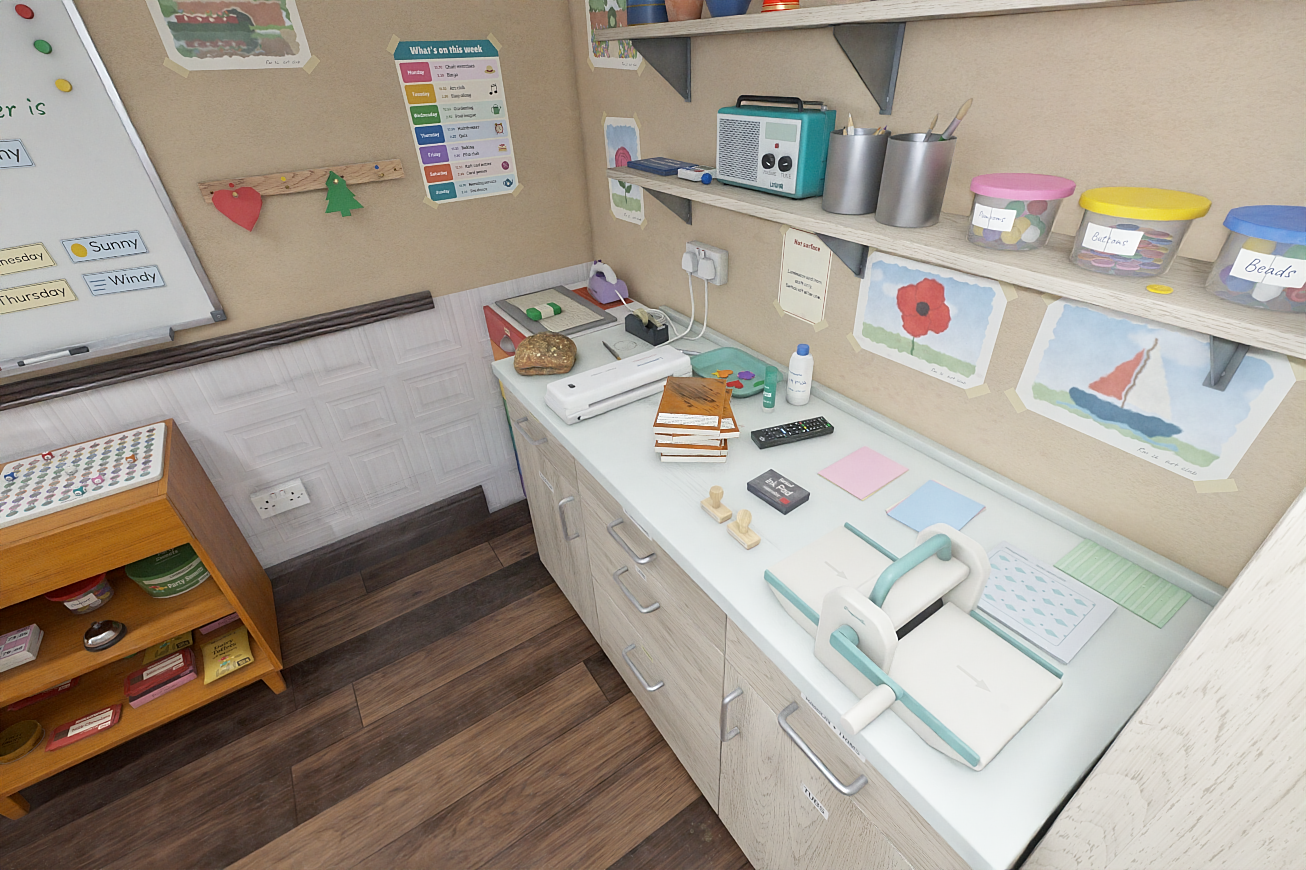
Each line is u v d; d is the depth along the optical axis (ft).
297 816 4.909
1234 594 1.326
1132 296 2.178
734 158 3.972
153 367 5.167
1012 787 2.162
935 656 2.435
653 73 5.053
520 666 6.023
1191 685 1.469
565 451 4.579
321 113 5.086
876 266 3.826
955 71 3.028
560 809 4.870
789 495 3.510
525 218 6.502
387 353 6.315
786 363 4.888
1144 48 2.400
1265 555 1.255
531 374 5.066
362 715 5.643
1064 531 3.253
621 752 5.245
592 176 6.542
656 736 5.354
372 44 5.071
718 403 4.020
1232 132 2.273
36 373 4.806
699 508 3.536
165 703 5.339
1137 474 2.957
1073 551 3.115
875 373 4.136
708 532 3.358
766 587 3.002
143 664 5.639
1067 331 3.000
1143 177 2.541
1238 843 1.505
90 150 4.387
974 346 3.448
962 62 2.986
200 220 4.952
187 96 4.577
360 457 6.666
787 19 3.008
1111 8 2.443
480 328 6.782
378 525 7.162
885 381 4.086
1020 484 3.496
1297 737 1.320
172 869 4.623
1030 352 3.190
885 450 3.958
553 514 5.578
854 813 2.733
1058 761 2.233
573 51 5.996
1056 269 2.443
